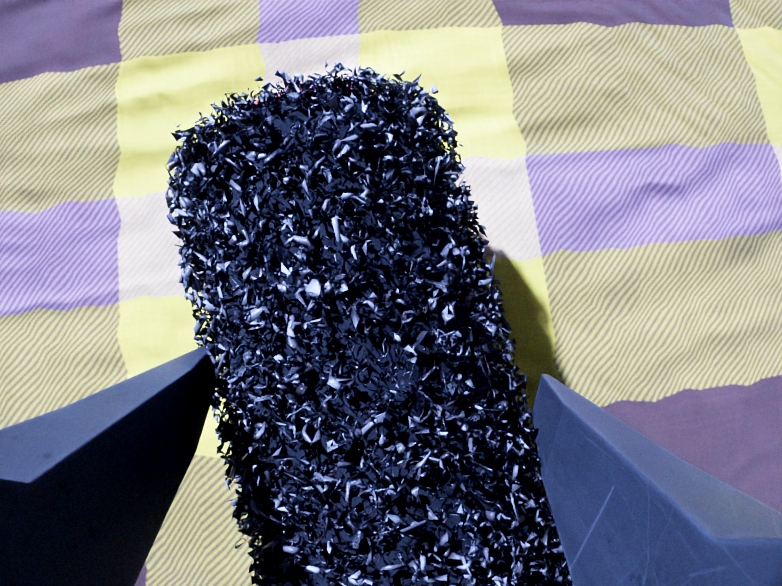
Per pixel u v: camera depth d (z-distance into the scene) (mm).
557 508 99
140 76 174
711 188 179
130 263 164
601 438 86
